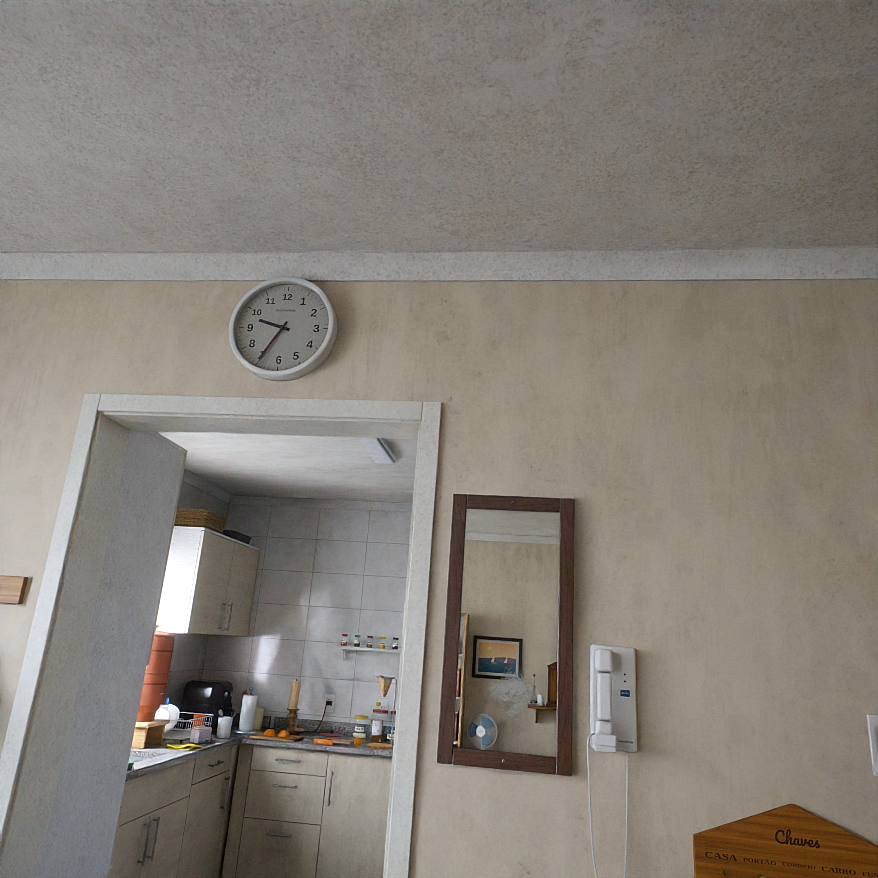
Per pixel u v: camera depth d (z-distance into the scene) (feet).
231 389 6.350
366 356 6.279
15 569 6.104
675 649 5.267
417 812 5.166
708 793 4.974
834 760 4.940
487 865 5.014
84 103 4.829
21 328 6.813
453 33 4.062
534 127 4.733
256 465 14.862
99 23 4.184
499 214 5.696
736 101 4.411
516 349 6.120
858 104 4.380
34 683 5.757
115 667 7.134
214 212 5.955
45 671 5.816
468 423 5.979
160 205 5.916
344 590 17.390
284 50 4.265
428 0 3.869
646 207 5.484
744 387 5.775
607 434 5.803
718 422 5.718
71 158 5.408
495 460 5.856
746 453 5.619
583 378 5.968
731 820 4.911
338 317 6.427
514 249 6.176
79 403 6.499
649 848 4.923
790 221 5.542
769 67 4.152
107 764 7.066
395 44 4.163
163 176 5.534
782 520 5.439
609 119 4.620
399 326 6.325
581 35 4.018
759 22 3.872
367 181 5.406
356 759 14.476
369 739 15.882
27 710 5.701
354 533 17.776
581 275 6.210
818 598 5.249
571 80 4.331
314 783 14.445
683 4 3.794
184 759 12.310
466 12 3.924
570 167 5.094
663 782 5.027
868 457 5.497
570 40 4.055
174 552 14.743
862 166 4.903
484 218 5.763
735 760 5.012
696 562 5.427
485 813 5.109
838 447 5.546
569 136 4.793
